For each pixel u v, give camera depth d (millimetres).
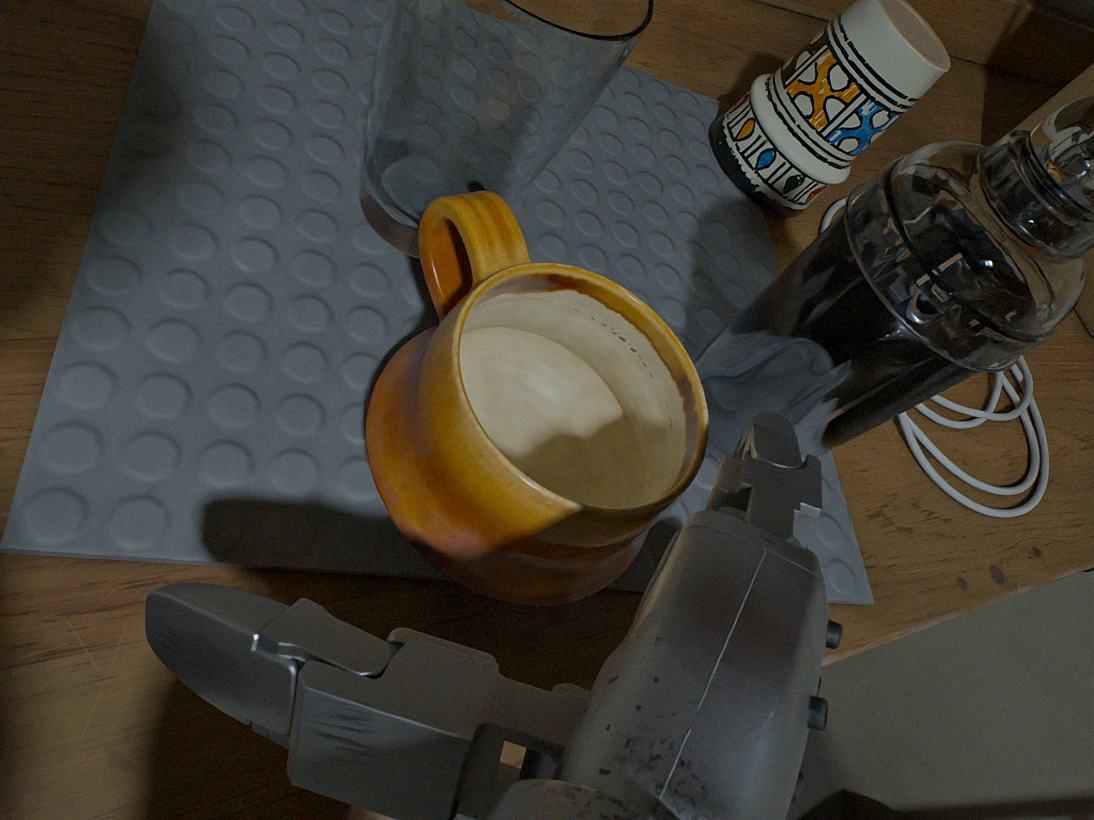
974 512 449
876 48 421
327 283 322
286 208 331
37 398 256
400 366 279
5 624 223
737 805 126
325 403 295
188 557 248
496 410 320
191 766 226
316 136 358
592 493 318
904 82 427
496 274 255
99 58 332
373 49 405
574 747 135
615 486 317
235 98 348
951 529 433
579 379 330
